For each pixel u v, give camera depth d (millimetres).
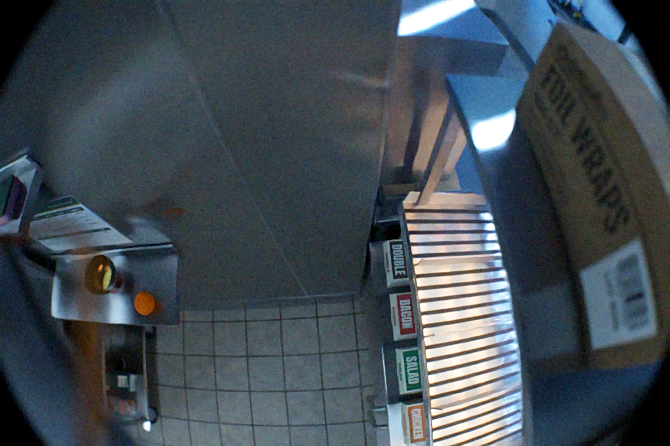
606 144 201
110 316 833
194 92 396
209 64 356
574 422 212
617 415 202
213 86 393
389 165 722
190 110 427
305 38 341
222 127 474
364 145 555
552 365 242
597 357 218
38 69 261
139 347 1531
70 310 839
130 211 680
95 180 540
